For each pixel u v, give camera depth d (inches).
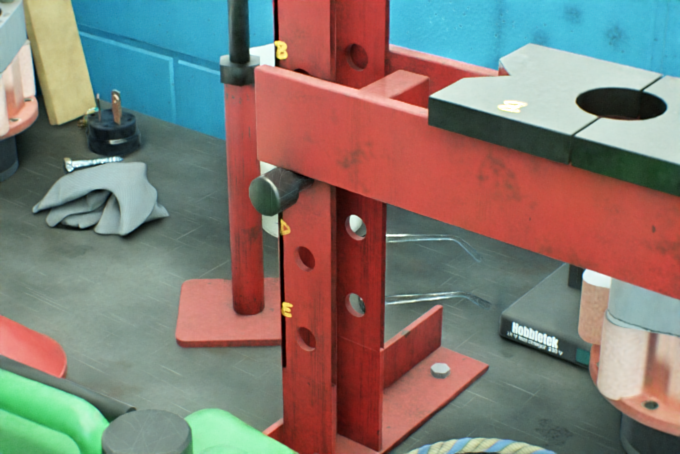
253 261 50.80
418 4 58.63
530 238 33.09
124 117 66.76
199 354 49.95
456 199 34.11
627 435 44.21
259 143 37.86
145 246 57.60
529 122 31.31
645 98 33.08
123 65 72.43
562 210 32.18
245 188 49.35
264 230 58.88
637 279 31.56
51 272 55.61
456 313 52.49
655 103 32.86
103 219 58.62
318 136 36.32
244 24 46.79
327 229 38.23
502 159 32.74
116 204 58.90
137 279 55.04
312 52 36.12
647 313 40.18
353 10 37.97
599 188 31.29
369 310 41.98
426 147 34.10
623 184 30.85
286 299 40.42
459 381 47.84
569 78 33.84
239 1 46.36
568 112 31.84
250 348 50.31
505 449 44.18
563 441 45.03
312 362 40.72
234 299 51.86
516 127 31.53
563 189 31.94
